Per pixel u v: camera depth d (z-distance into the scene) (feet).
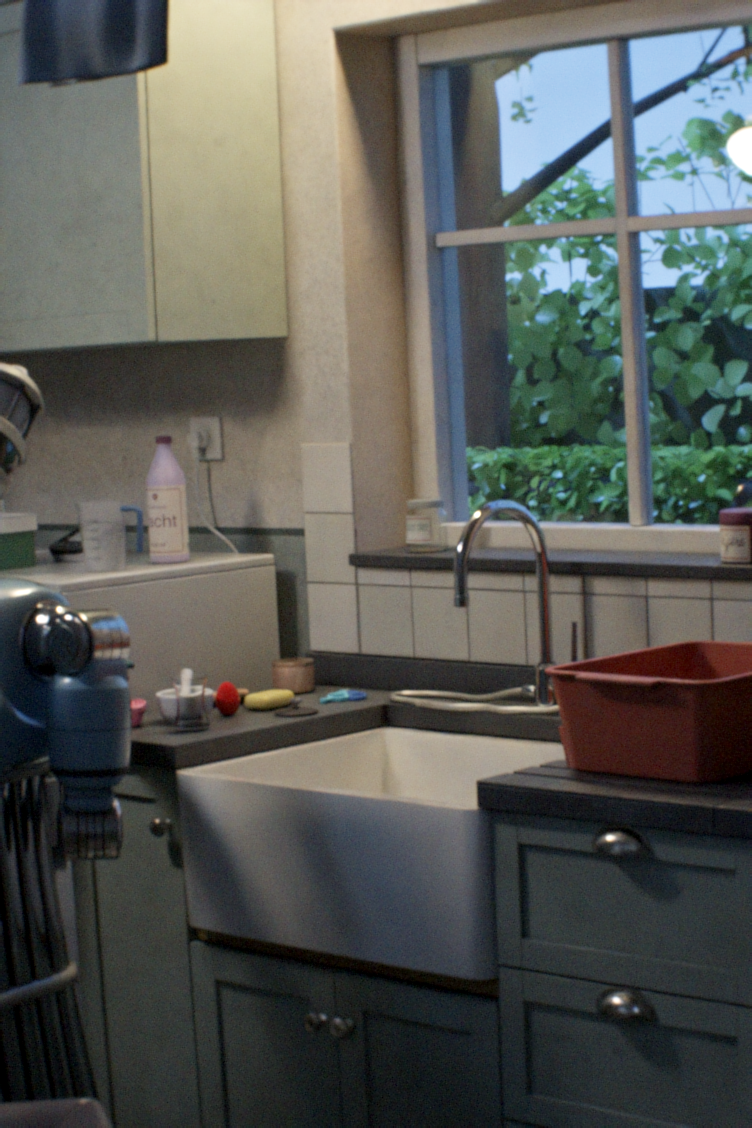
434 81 14.293
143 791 12.670
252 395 14.691
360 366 14.191
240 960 12.286
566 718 11.011
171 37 13.599
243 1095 12.432
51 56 10.556
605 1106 10.717
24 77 10.593
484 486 23.506
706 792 10.391
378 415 14.321
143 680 13.710
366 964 11.742
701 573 12.404
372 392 14.276
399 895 11.338
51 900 11.317
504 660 13.482
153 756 12.505
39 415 11.594
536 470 24.095
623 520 22.525
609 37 13.210
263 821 11.930
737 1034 10.129
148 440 15.400
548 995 10.855
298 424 14.442
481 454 24.552
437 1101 11.451
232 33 13.958
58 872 13.527
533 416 67.419
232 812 12.082
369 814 11.410
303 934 11.833
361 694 13.838
